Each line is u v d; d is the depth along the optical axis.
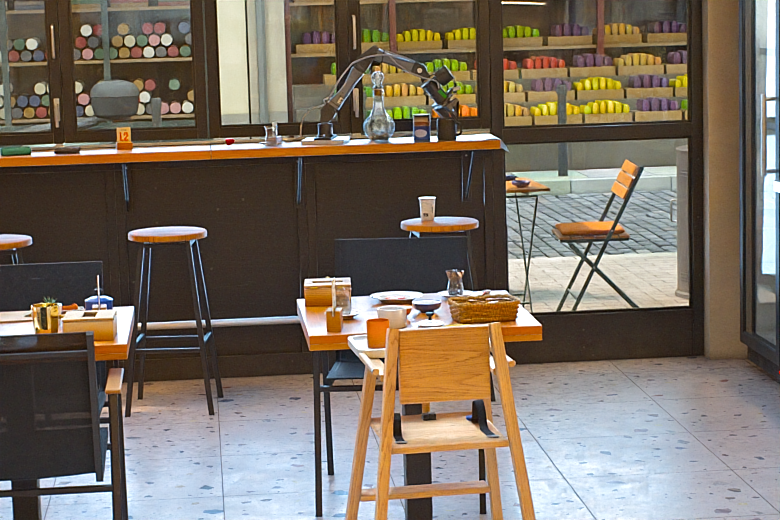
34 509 5.948
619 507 6.518
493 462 5.478
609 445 7.389
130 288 8.802
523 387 8.491
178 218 8.780
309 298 6.161
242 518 6.515
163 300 8.824
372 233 8.875
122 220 8.739
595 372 8.771
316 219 8.842
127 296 8.787
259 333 8.887
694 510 6.455
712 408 7.972
